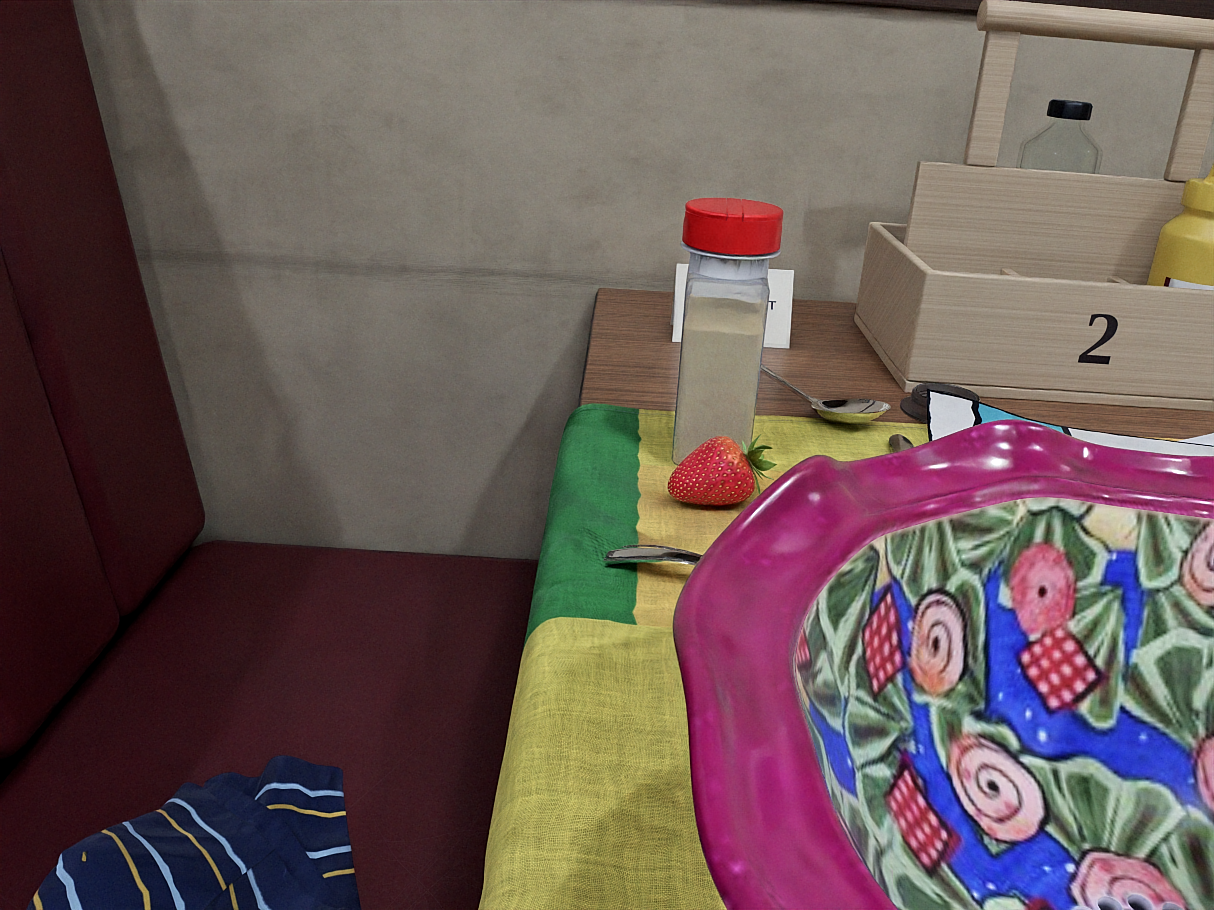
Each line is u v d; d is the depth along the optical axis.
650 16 0.778
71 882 0.494
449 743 0.711
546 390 0.918
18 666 0.650
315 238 0.863
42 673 0.676
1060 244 0.690
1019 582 0.290
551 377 0.912
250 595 0.875
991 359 0.644
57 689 0.692
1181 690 0.287
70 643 0.712
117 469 0.791
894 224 0.771
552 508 0.490
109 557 0.783
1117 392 0.650
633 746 0.321
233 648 0.801
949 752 0.274
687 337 0.490
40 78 0.705
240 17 0.786
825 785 0.171
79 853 0.504
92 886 0.495
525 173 0.834
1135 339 0.634
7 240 0.672
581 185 0.837
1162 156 0.809
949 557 0.282
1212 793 0.274
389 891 0.586
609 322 0.771
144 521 0.829
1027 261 0.696
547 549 0.449
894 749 0.261
